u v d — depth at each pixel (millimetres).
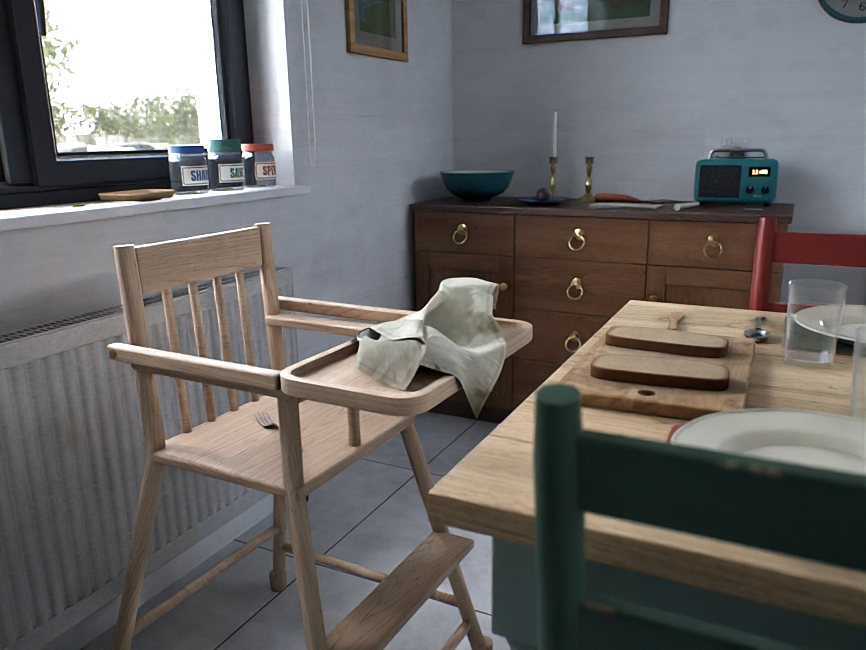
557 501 483
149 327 1573
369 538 2028
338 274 2388
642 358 964
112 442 1516
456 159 3068
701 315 1325
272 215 2058
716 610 649
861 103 2385
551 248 2535
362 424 1340
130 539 1592
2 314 1380
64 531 1434
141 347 1163
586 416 858
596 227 2447
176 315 1638
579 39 2715
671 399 858
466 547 1397
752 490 428
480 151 3012
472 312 1173
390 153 2608
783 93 2477
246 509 1929
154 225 1684
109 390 1502
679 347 1028
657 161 2710
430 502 684
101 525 1517
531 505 654
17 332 1370
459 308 1184
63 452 1413
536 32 2789
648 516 467
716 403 844
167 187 1886
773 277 2239
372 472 2427
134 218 1632
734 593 572
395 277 2733
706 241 2301
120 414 1527
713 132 2602
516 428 826
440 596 1528
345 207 2385
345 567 1641
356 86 2371
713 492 440
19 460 1332
